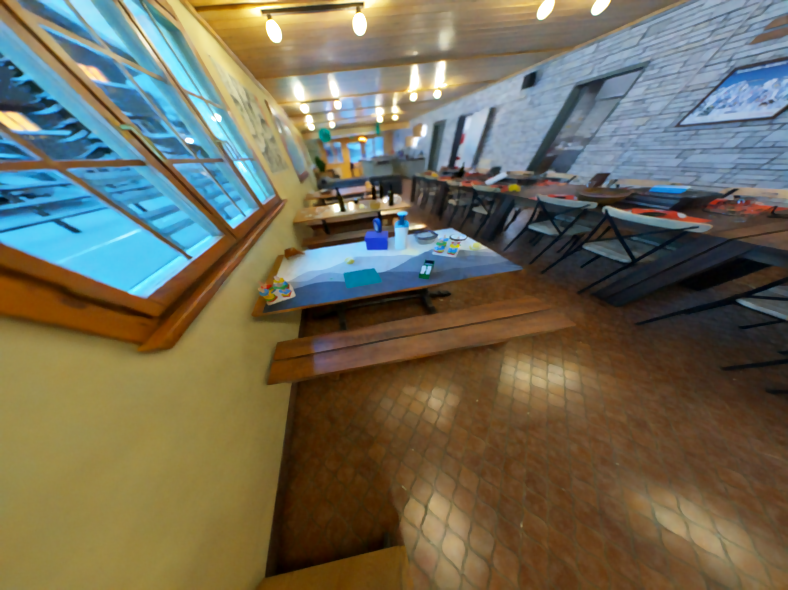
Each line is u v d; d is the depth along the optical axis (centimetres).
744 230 96.1
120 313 43.1
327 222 271.1
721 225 102.4
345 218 278.6
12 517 26.2
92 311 37.8
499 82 366.7
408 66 246.4
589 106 541.5
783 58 147.2
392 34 176.6
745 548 59.0
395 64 239.8
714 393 92.0
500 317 98.2
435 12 153.9
